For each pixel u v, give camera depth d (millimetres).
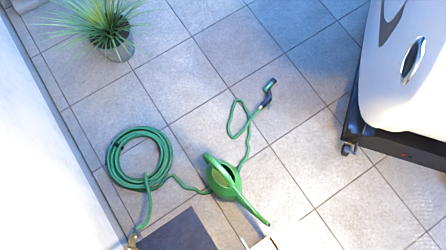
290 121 1987
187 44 2139
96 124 1972
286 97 2033
